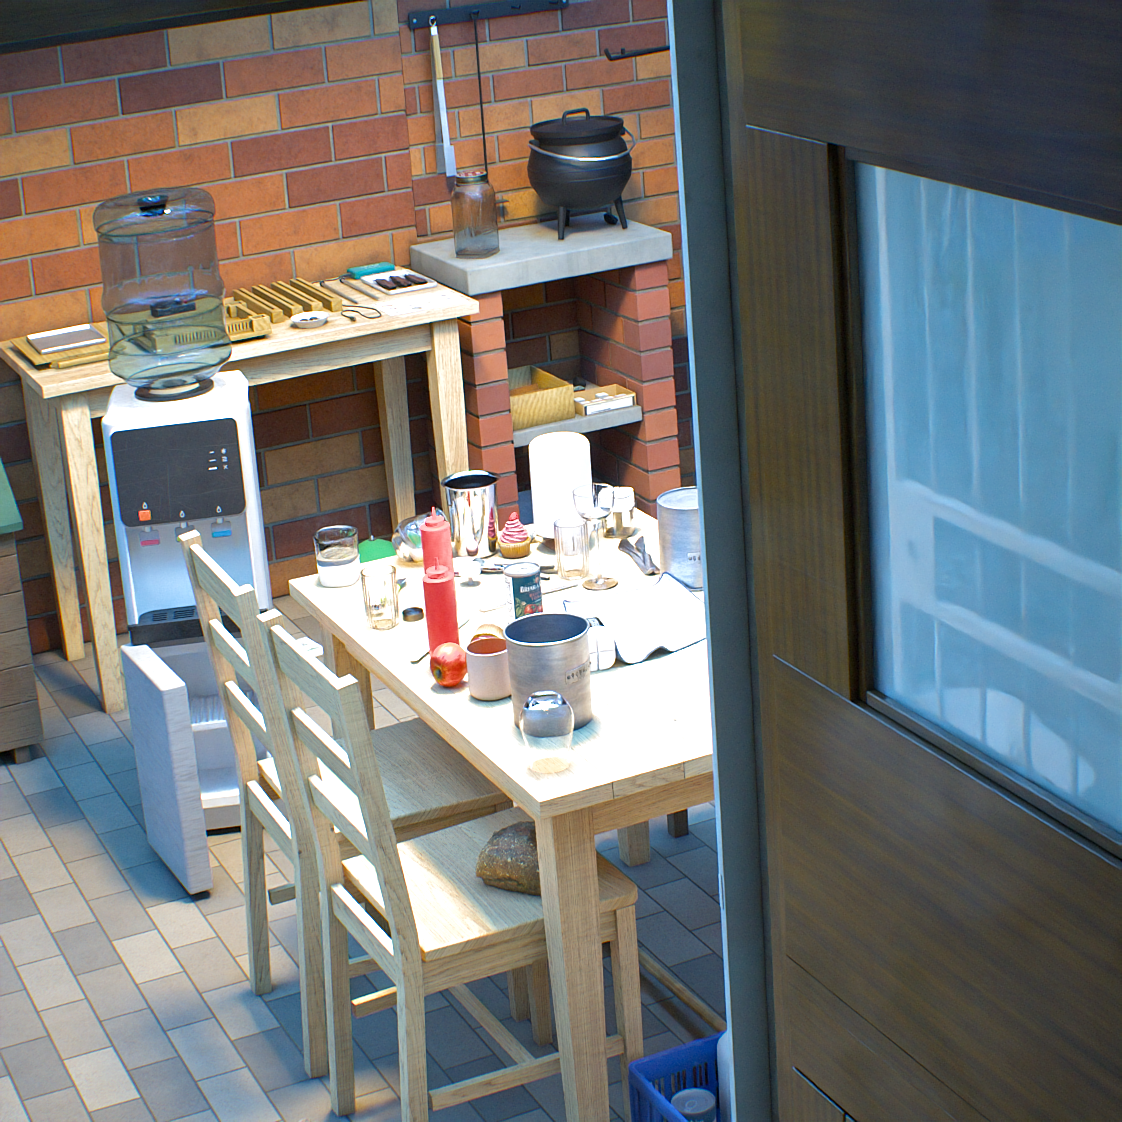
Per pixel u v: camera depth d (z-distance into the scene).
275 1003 4.492
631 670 3.968
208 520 5.058
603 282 6.679
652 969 4.425
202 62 6.226
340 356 6.033
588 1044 3.721
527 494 6.896
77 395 5.724
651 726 3.738
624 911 3.812
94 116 6.126
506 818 4.113
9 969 4.694
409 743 4.459
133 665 4.956
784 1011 2.229
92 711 5.992
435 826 4.195
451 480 4.603
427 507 6.834
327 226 6.491
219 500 4.939
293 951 4.688
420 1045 3.713
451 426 6.193
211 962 4.668
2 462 6.243
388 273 6.475
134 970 4.657
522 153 6.696
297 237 6.460
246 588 3.951
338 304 6.118
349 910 3.894
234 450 4.913
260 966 4.511
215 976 4.611
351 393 6.650
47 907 4.949
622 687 3.901
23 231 6.117
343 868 3.996
